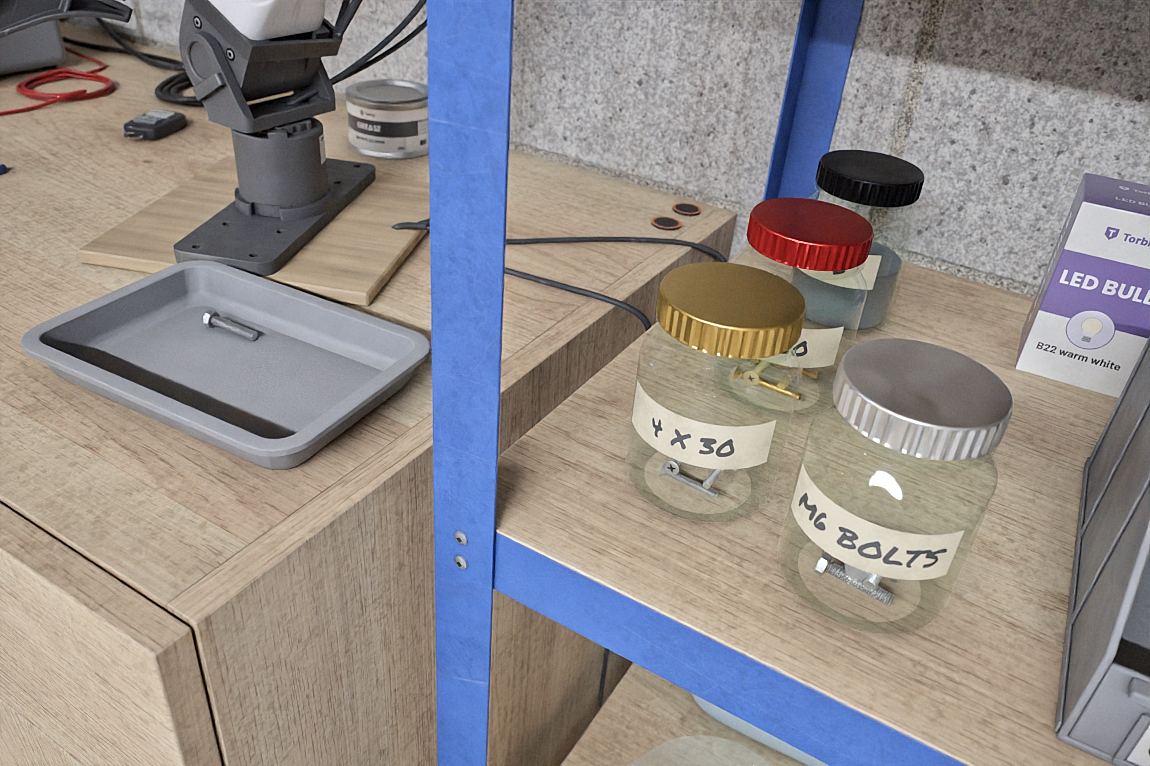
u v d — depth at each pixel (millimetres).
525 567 412
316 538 404
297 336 534
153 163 761
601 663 881
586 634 410
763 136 730
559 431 481
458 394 381
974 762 328
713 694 383
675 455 407
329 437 447
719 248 759
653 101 767
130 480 422
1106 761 332
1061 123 616
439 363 379
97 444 442
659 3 727
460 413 386
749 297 396
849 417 345
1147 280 517
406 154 816
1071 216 547
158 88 916
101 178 725
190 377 490
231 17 563
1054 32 595
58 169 734
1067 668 359
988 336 612
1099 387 557
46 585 369
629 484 448
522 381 527
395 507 453
